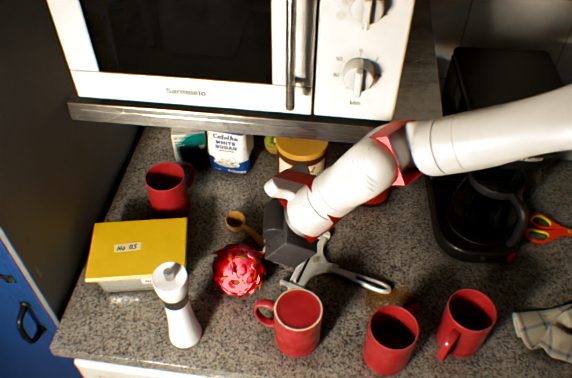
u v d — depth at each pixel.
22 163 0.835
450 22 1.049
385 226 1.134
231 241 1.108
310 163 1.113
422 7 0.996
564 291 1.028
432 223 1.121
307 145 1.112
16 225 0.834
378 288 1.023
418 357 0.940
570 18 1.009
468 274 1.055
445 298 1.019
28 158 0.851
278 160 1.152
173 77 0.750
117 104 0.807
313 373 0.921
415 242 1.107
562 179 1.225
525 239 1.111
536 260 1.076
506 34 1.052
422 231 1.126
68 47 0.731
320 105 0.753
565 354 0.928
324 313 0.999
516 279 1.047
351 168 0.692
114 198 1.185
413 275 1.054
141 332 0.971
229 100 0.766
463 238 1.063
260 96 0.754
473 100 0.901
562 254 1.086
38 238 0.904
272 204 0.858
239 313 0.998
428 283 1.041
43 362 1.167
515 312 0.977
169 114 0.802
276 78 0.728
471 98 0.905
